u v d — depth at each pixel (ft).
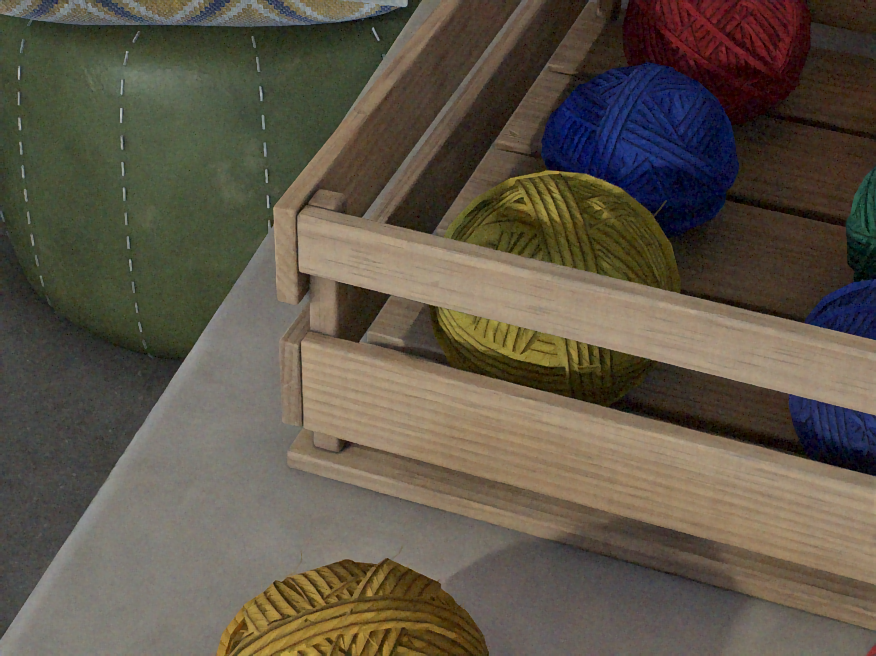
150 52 4.391
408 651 1.848
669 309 2.020
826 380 1.998
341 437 2.326
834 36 3.372
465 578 2.258
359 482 2.375
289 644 1.851
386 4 4.251
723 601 2.236
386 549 2.295
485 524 2.334
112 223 4.617
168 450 2.432
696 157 2.634
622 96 2.652
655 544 2.271
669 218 2.670
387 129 2.380
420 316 2.626
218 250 4.615
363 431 2.305
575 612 2.217
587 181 2.414
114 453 4.662
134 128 4.445
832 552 2.140
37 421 4.753
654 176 2.628
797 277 2.722
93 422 4.755
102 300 4.819
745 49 2.887
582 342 2.296
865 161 2.980
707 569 2.241
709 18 2.874
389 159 2.417
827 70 3.213
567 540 2.299
